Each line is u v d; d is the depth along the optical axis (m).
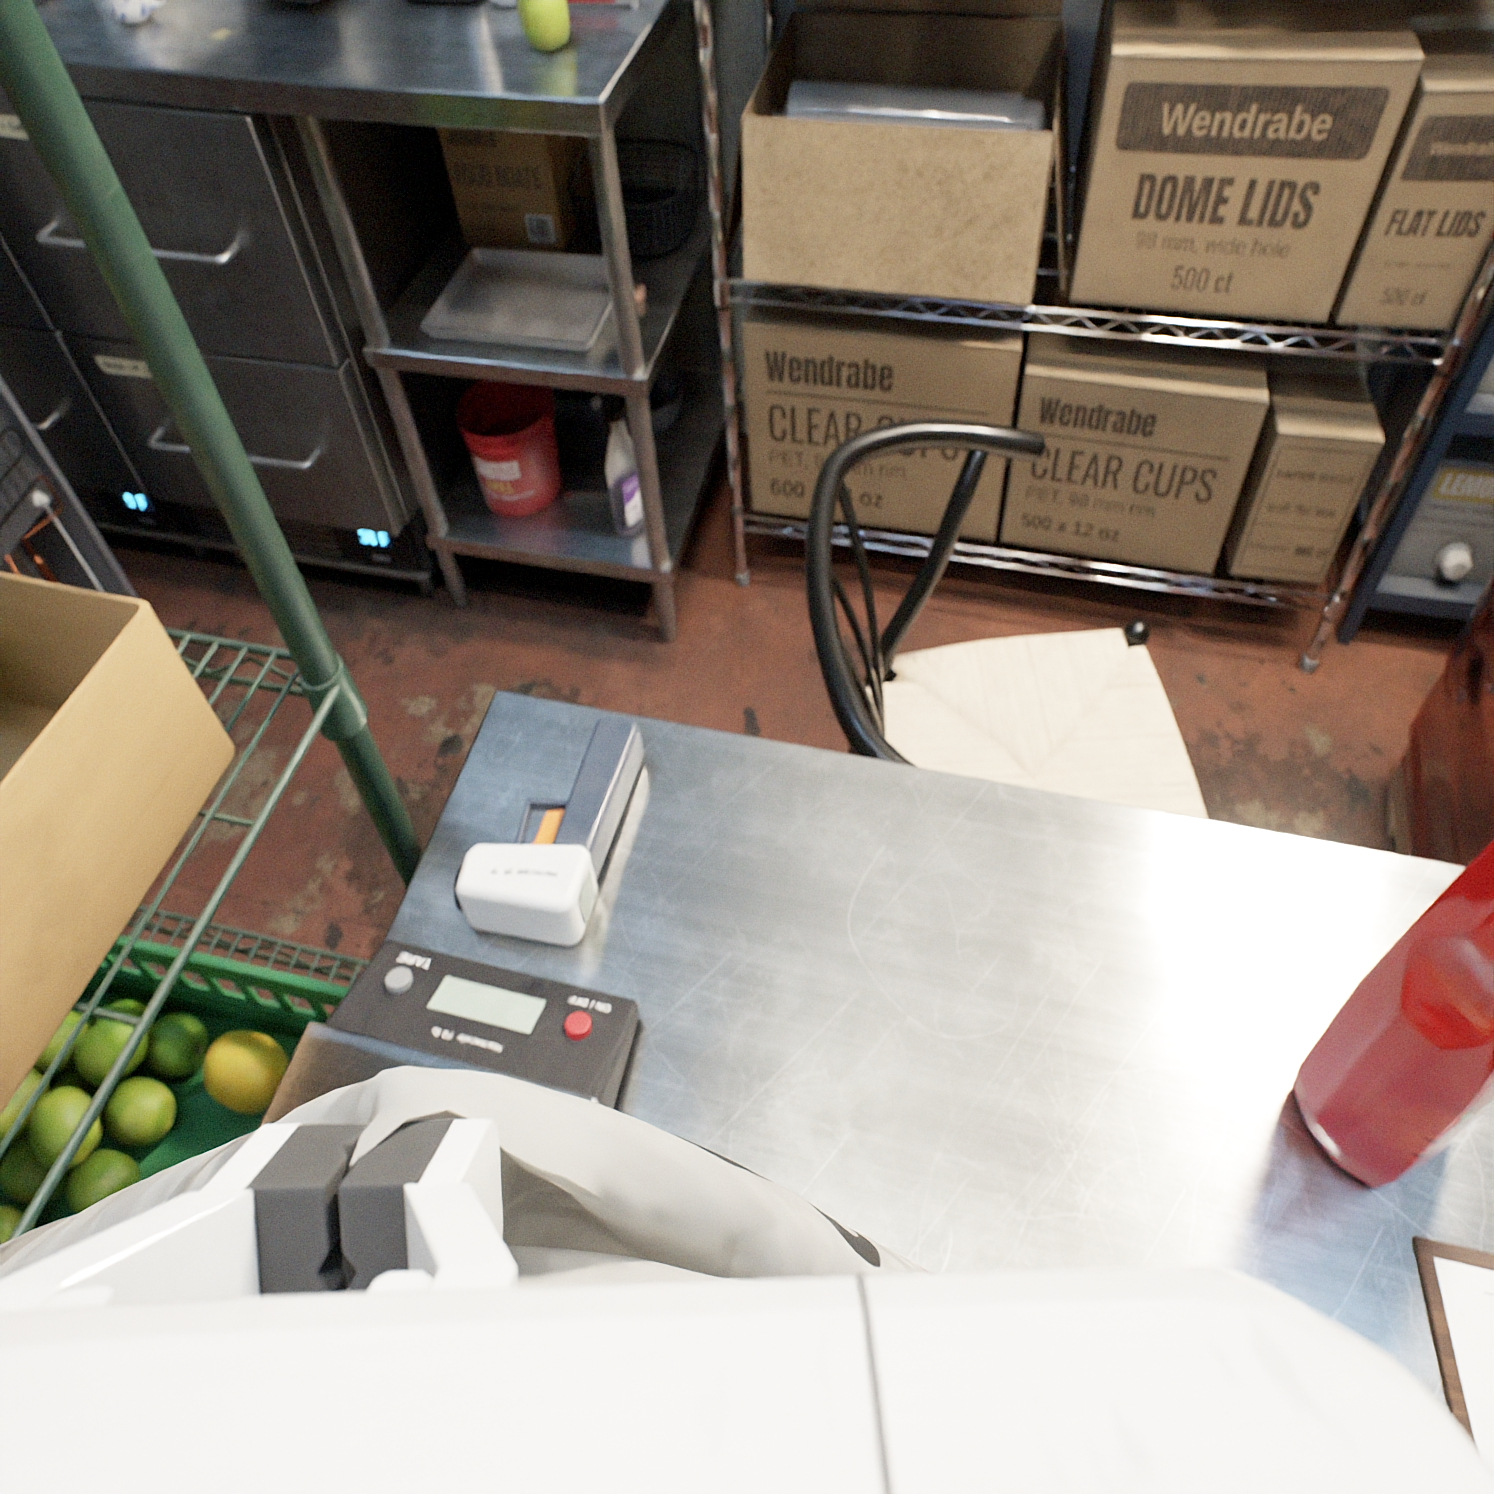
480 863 0.628
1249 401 1.587
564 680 1.982
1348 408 1.641
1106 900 0.636
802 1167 0.553
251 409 1.807
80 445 1.989
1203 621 1.978
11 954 0.479
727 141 1.979
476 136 1.765
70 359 1.841
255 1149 0.117
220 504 0.541
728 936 0.637
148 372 1.810
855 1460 0.061
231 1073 0.846
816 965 0.622
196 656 2.079
